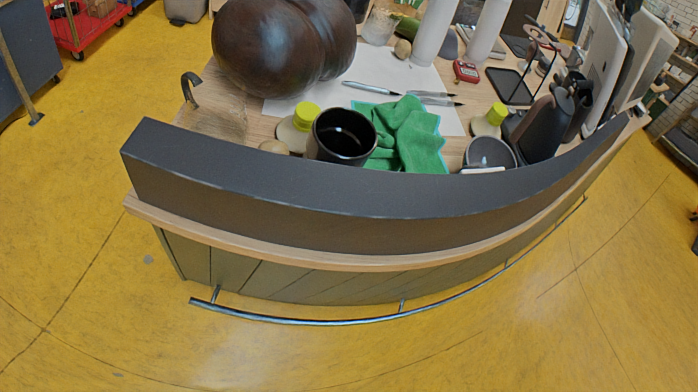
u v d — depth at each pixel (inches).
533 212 4.58
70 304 22.03
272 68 16.82
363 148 11.96
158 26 98.16
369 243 8.49
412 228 7.26
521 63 19.69
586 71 9.26
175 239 17.20
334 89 20.80
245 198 9.05
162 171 10.04
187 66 78.66
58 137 53.35
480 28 20.50
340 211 7.98
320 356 13.17
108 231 36.21
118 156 50.90
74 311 20.94
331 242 9.14
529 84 17.21
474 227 6.33
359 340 14.22
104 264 30.52
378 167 13.72
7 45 51.20
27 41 56.54
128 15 103.79
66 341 13.73
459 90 19.01
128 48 85.75
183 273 25.58
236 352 17.05
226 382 9.54
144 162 10.23
